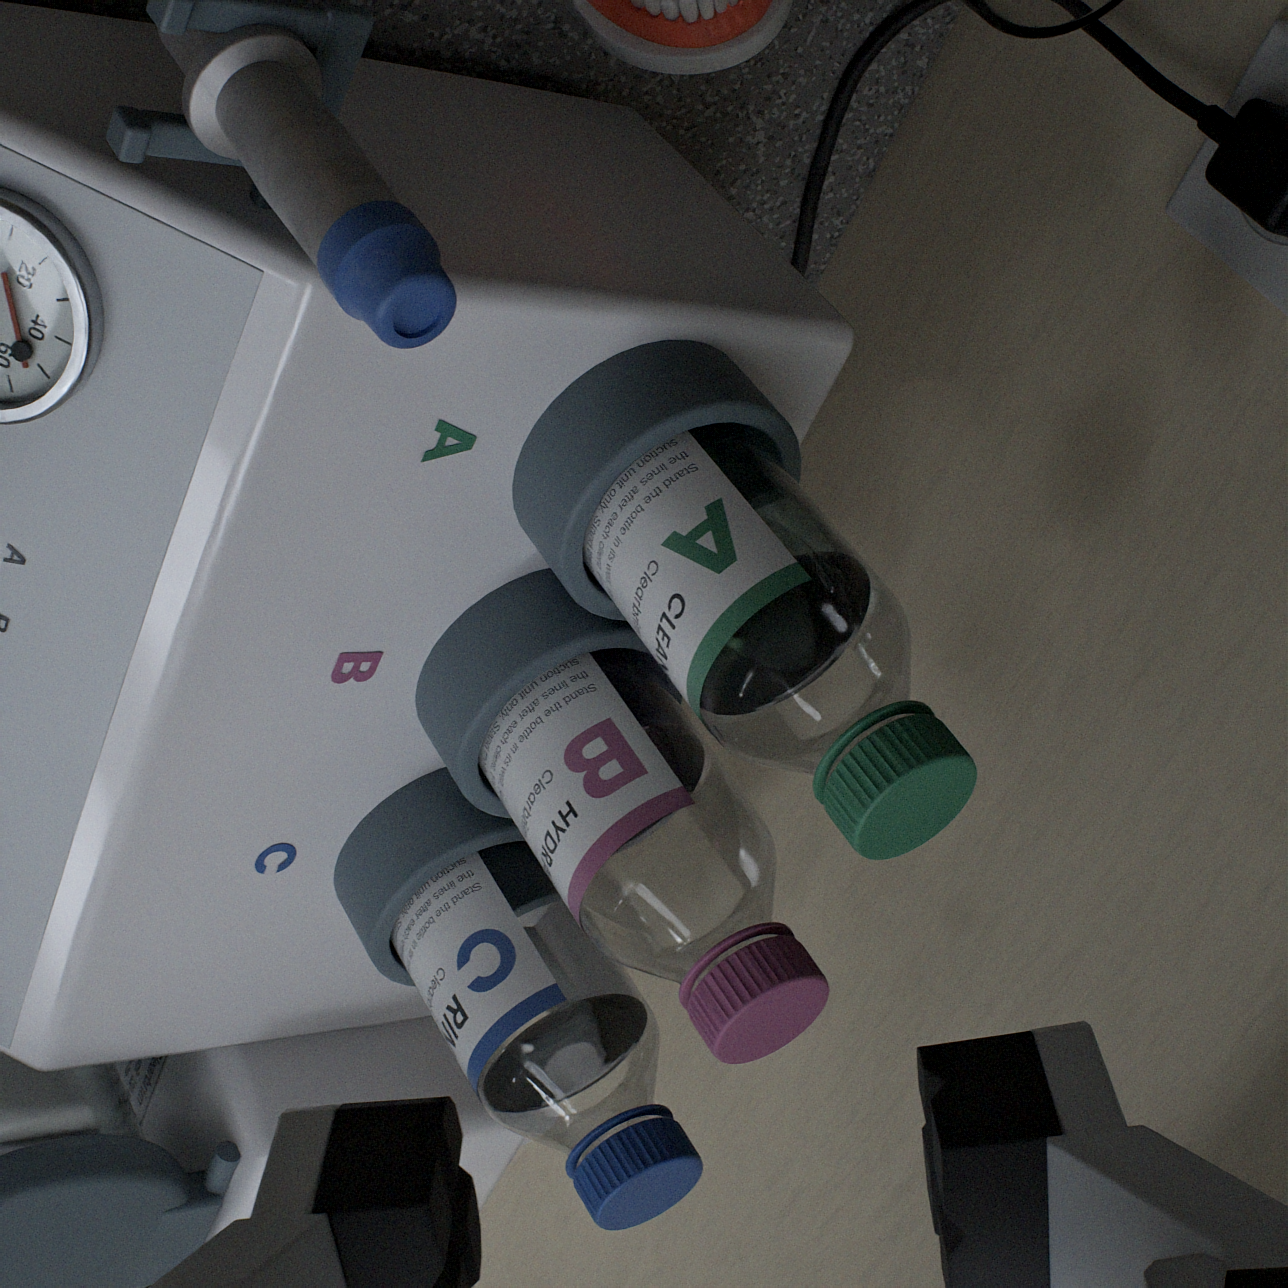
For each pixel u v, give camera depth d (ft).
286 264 1.540
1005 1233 0.473
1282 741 2.141
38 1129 3.011
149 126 1.459
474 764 1.913
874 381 2.649
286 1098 2.226
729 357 1.846
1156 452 2.273
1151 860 2.294
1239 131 2.030
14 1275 2.093
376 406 1.665
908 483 2.604
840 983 2.731
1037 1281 0.479
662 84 2.268
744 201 2.472
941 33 2.429
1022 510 2.445
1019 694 2.457
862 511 2.676
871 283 2.647
